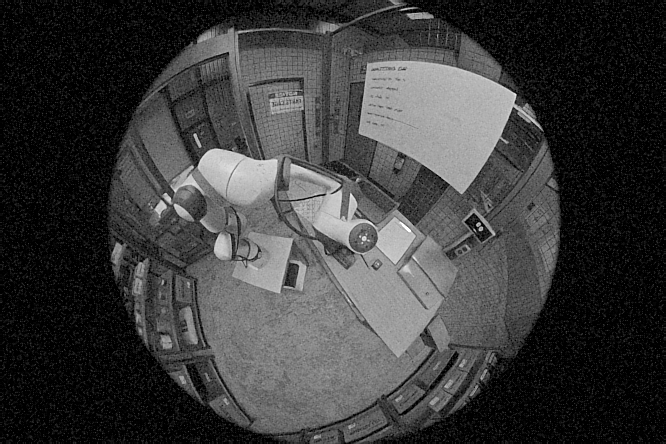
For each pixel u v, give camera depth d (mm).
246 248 489
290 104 775
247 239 536
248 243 515
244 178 168
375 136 716
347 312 1076
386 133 630
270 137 1743
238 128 2329
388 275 540
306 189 932
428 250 516
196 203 145
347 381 517
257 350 658
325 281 1299
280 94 647
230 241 384
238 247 429
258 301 1053
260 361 571
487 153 190
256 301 1047
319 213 293
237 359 489
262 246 742
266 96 1119
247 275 609
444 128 319
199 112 1154
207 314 729
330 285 1271
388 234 693
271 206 2007
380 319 404
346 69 1191
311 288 1236
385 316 411
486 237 258
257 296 1089
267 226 1735
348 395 373
